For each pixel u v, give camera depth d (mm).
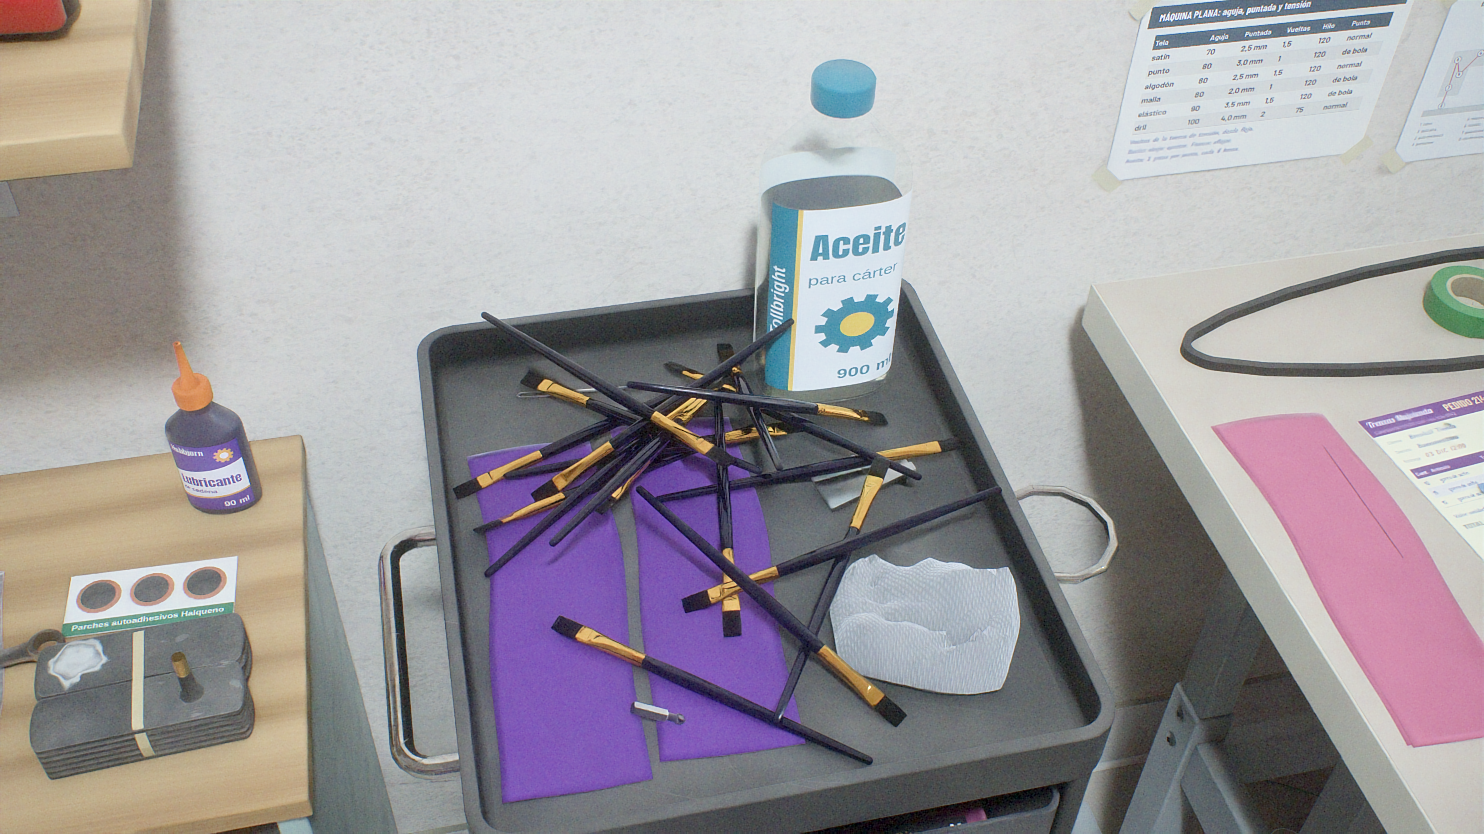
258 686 909
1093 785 1679
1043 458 1308
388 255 1004
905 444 976
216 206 948
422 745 1393
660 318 1033
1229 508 956
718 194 1031
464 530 913
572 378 1015
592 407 964
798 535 916
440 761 849
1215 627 1185
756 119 995
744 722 816
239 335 1022
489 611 867
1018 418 1263
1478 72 1107
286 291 1005
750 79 972
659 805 778
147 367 1023
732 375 989
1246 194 1143
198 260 973
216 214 952
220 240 966
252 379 1051
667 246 1052
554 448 949
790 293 928
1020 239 1123
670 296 1084
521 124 957
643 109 970
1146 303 1102
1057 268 1152
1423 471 980
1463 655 871
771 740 808
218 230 961
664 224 1038
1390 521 947
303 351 1044
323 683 1041
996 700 831
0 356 990
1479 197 1204
